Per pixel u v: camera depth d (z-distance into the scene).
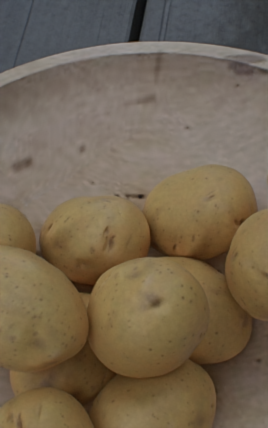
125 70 0.513
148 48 0.513
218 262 0.492
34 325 0.342
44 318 0.344
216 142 0.508
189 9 0.678
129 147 0.517
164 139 0.515
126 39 0.666
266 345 0.457
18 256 0.364
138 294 0.342
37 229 0.502
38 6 0.698
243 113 0.502
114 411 0.379
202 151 0.510
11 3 0.703
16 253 0.367
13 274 0.351
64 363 0.393
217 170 0.440
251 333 0.464
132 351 0.348
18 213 0.438
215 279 0.431
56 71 0.507
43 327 0.344
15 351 0.345
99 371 0.405
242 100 0.502
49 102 0.509
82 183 0.513
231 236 0.434
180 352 0.351
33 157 0.508
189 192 0.436
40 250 0.469
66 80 0.510
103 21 0.680
